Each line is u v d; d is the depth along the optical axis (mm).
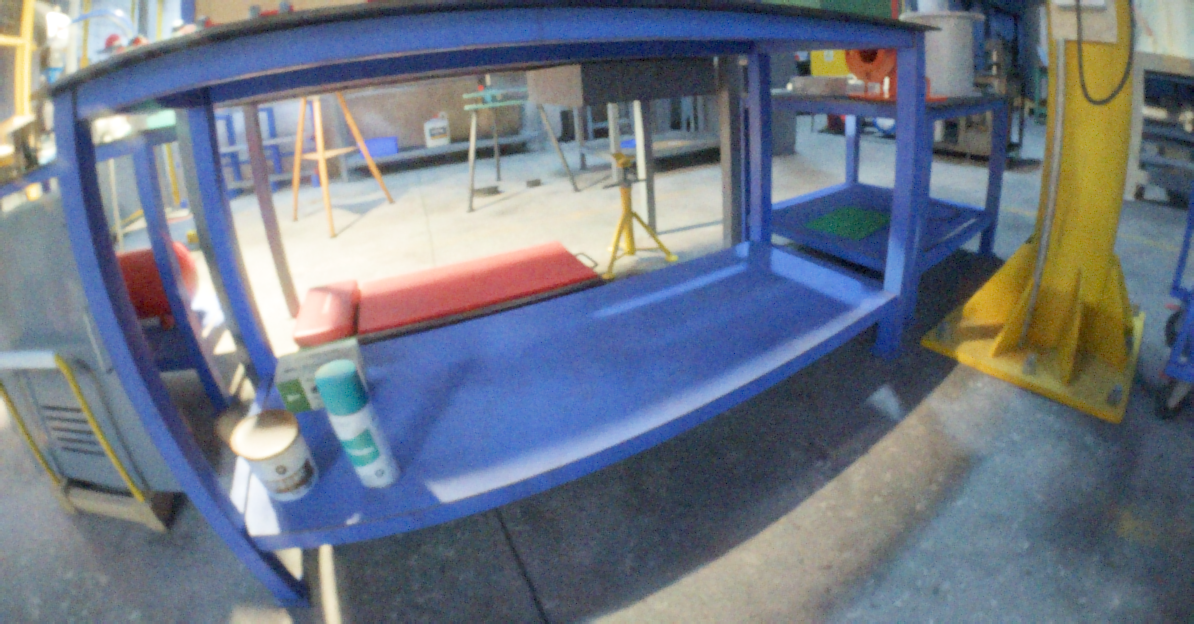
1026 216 1815
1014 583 344
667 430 675
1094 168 737
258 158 1203
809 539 569
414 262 1839
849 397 902
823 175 2928
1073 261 797
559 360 853
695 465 768
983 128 2751
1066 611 220
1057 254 836
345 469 529
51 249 303
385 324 1107
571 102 1317
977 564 417
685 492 704
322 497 463
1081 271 765
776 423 858
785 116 3667
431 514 490
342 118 4045
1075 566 297
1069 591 256
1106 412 573
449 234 2195
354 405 483
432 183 3434
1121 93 669
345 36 376
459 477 548
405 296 1274
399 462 563
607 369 819
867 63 1122
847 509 613
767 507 650
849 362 1027
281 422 491
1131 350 691
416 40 413
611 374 803
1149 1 1622
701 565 549
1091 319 788
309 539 397
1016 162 2904
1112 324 715
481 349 891
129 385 259
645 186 1979
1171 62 1398
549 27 480
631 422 673
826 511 618
